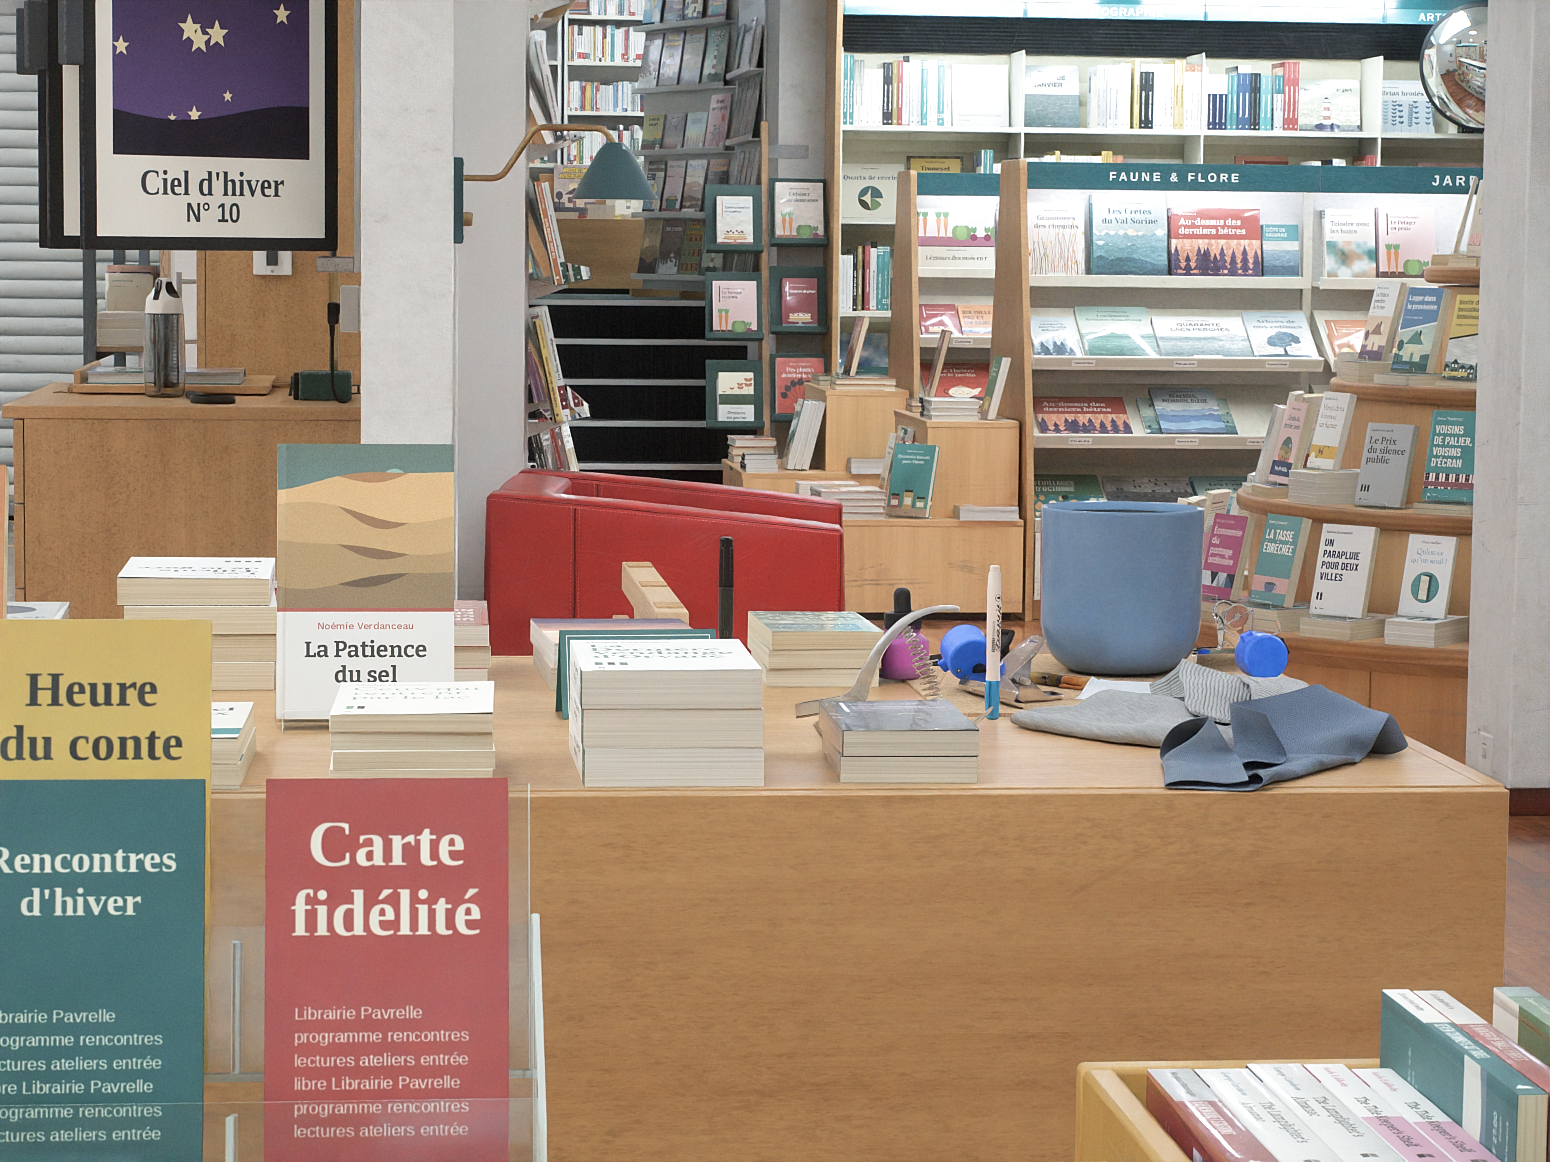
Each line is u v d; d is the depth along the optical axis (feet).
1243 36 51.709
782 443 52.212
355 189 19.923
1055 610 11.456
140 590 10.915
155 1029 4.773
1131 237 38.753
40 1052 4.754
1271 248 39.056
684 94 59.234
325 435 21.876
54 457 21.721
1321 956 9.276
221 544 21.874
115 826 4.800
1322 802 9.238
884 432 45.296
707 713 9.143
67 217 19.530
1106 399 38.577
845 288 51.007
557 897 9.056
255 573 11.096
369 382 19.249
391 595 10.194
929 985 9.177
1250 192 39.121
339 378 22.633
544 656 11.296
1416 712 27.744
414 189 19.177
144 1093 4.761
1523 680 25.331
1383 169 38.685
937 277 45.738
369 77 19.097
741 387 51.096
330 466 10.232
